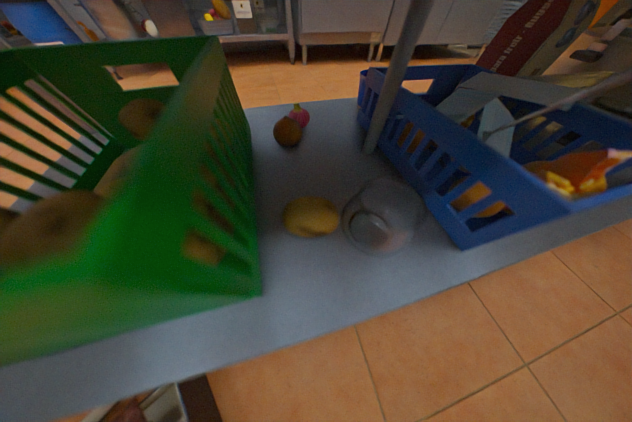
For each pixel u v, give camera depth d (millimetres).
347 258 212
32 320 52
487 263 209
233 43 1570
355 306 180
